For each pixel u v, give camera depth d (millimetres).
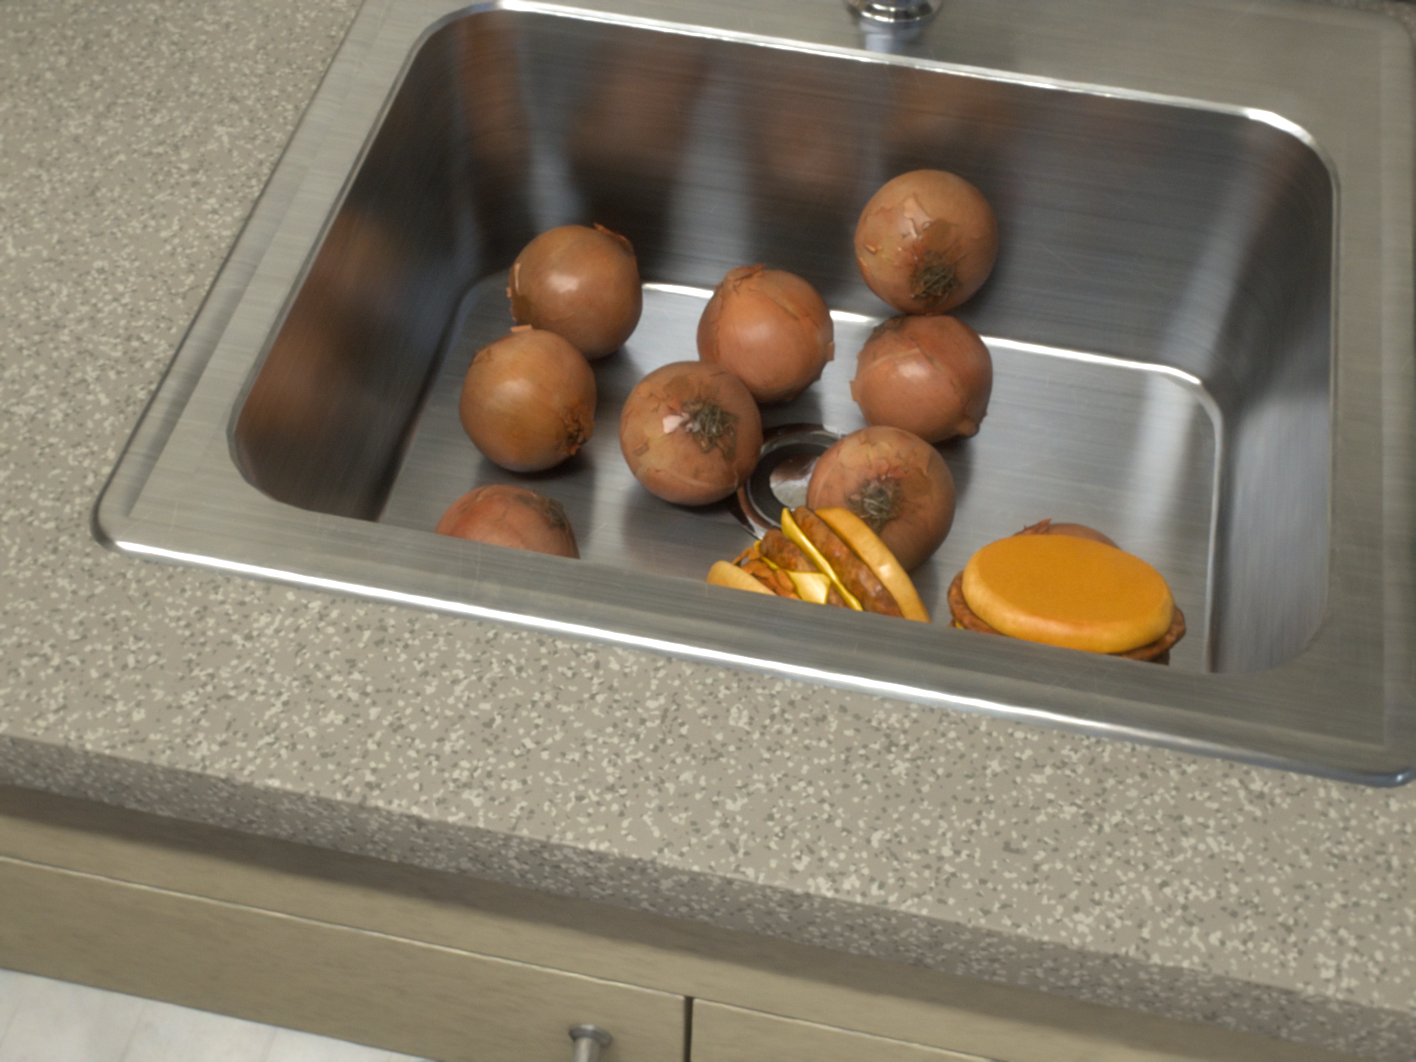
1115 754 752
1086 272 1085
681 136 1076
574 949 874
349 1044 750
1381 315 903
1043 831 730
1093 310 1102
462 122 1075
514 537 940
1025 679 770
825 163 1069
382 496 1045
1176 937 704
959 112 1029
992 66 1012
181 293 899
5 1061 743
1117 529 1044
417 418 1082
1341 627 790
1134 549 1036
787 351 1045
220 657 772
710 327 1058
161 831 871
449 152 1078
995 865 721
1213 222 1044
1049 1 1047
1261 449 993
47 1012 756
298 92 991
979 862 722
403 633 781
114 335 881
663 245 1133
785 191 1088
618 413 1089
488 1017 947
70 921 963
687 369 1014
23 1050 746
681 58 1041
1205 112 999
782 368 1048
